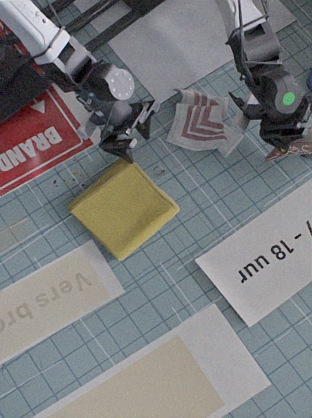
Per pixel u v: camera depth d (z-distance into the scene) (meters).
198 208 1.517
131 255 1.476
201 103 1.605
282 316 1.421
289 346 1.397
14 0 1.244
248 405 1.353
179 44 1.683
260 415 1.345
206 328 1.413
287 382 1.370
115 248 1.465
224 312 1.426
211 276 1.450
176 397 1.360
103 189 1.522
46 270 1.464
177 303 1.434
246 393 1.362
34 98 1.602
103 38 1.667
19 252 1.482
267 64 1.348
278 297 1.436
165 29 1.700
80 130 1.472
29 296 1.442
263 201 1.522
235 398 1.358
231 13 1.314
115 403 1.357
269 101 1.321
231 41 1.347
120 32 1.696
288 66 1.658
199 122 1.576
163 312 1.427
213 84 1.641
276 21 1.706
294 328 1.411
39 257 1.477
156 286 1.449
